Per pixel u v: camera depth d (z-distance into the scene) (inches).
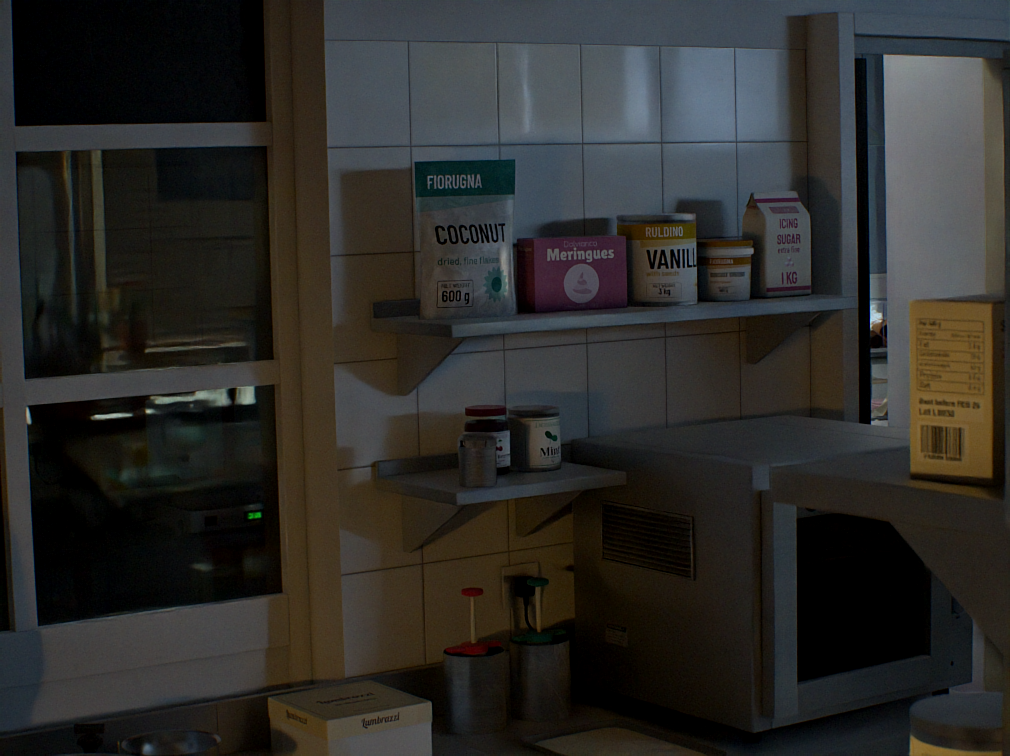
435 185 154.00
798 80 179.91
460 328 149.04
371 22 155.85
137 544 251.38
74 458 260.78
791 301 166.45
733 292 167.04
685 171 173.58
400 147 158.05
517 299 164.34
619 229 164.21
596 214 168.76
